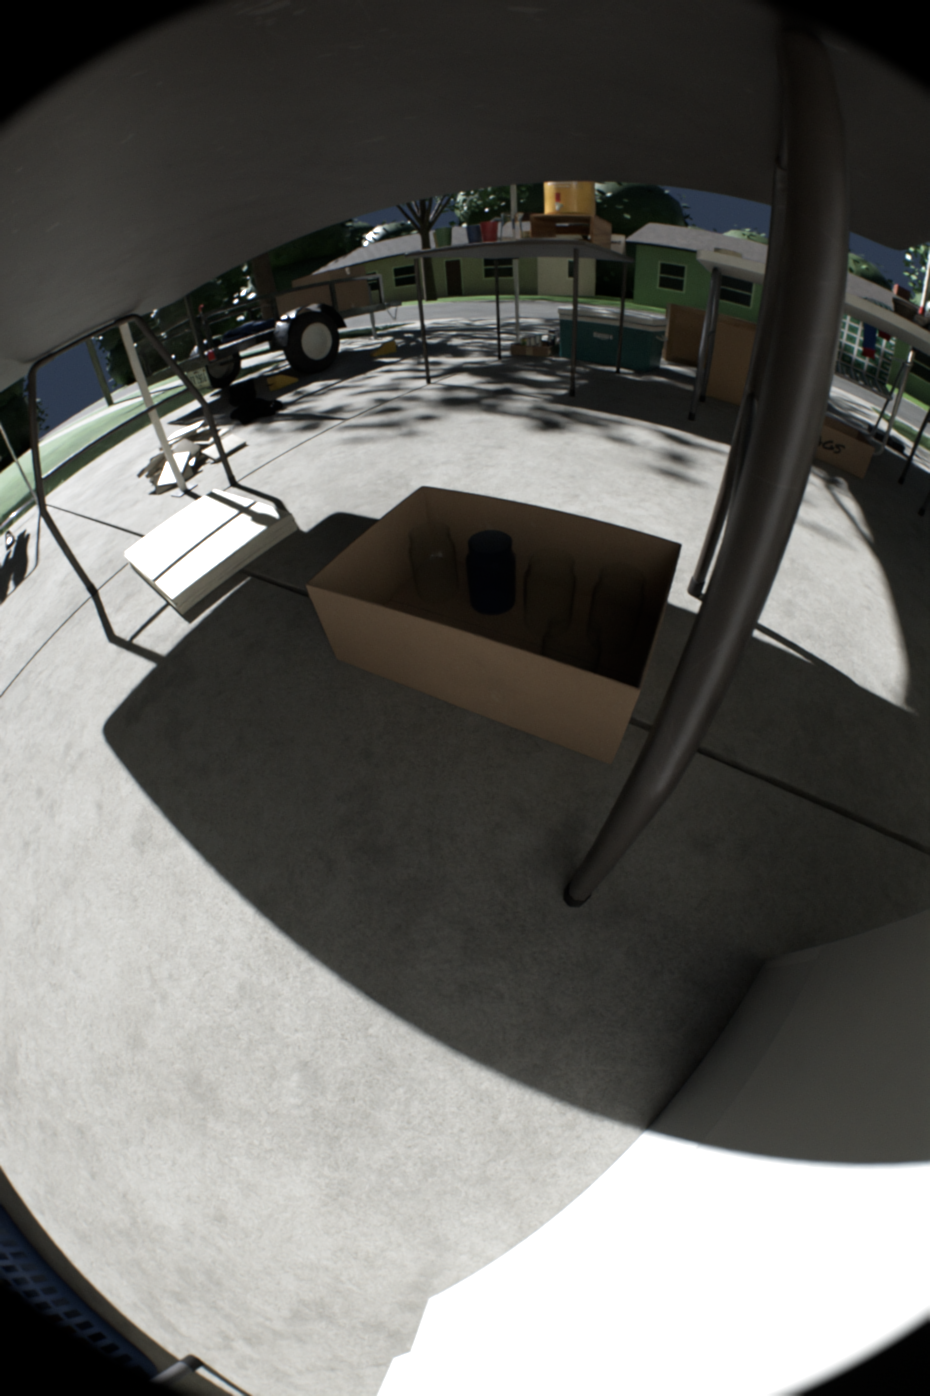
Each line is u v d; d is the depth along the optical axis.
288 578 0.843
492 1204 0.245
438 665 0.566
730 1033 0.329
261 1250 0.166
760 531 0.126
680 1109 0.278
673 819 0.509
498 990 0.402
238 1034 0.357
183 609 0.797
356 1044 0.364
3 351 0.238
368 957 0.425
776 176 0.131
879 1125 0.086
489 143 0.201
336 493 1.073
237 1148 0.263
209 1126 0.275
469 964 0.421
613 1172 0.252
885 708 0.583
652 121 0.115
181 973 0.394
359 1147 0.287
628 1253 0.124
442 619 0.730
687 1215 0.132
